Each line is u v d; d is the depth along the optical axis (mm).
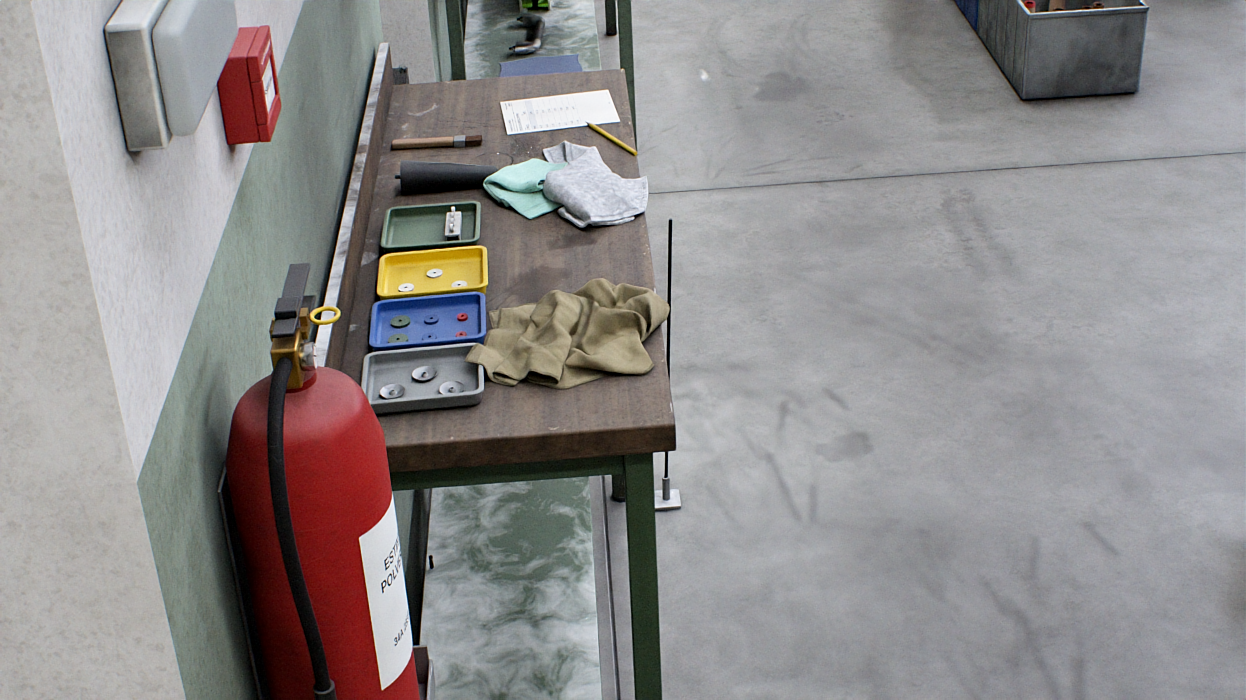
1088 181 4661
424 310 2303
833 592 3178
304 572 1522
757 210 4607
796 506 3420
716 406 3761
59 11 1135
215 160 1610
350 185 2488
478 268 2404
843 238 4436
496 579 2938
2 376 1209
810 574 3228
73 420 1231
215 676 1479
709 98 5319
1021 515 3354
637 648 2245
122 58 1250
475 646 2786
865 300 4142
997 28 5403
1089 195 4585
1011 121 5045
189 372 1453
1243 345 3869
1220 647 2986
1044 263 4261
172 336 1400
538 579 2932
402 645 1635
